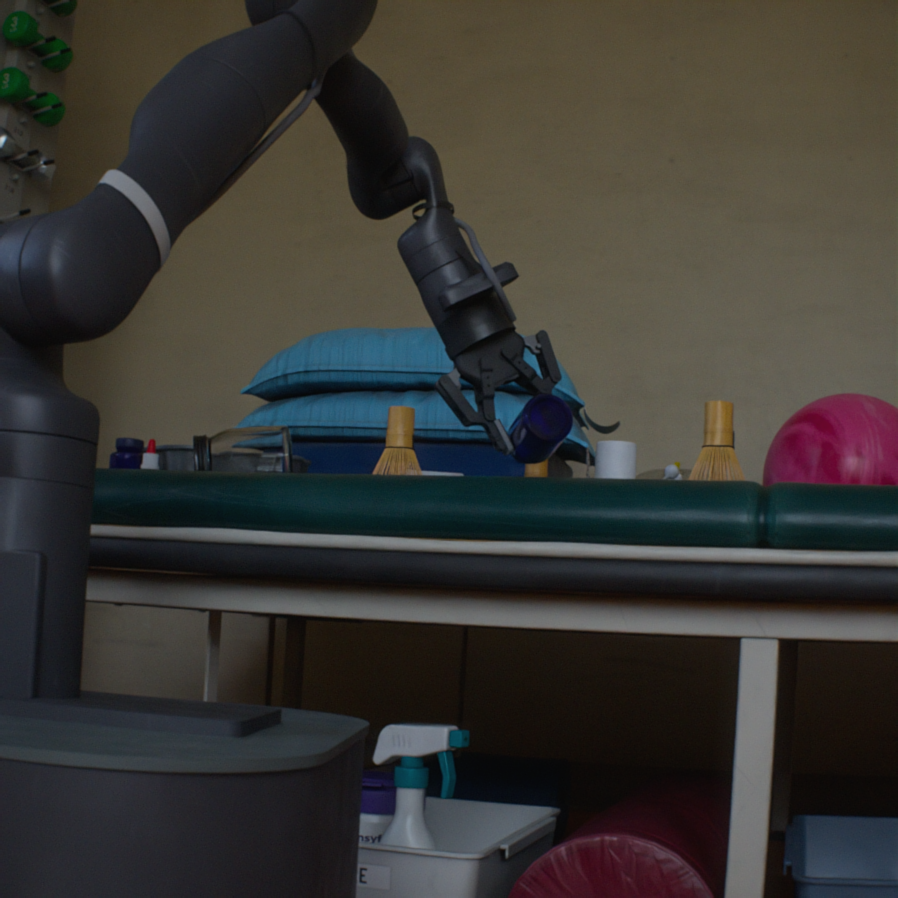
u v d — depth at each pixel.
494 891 1.229
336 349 2.134
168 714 0.789
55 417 0.849
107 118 3.329
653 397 2.837
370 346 2.130
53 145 2.410
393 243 3.054
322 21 1.084
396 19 3.139
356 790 0.913
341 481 1.171
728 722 2.694
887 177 2.759
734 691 2.700
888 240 2.741
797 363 2.761
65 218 0.854
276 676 2.981
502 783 2.319
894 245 2.736
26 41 2.207
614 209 2.920
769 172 2.834
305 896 0.710
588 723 2.774
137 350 3.201
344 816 0.850
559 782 2.312
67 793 0.625
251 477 1.202
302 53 1.064
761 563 1.052
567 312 2.916
